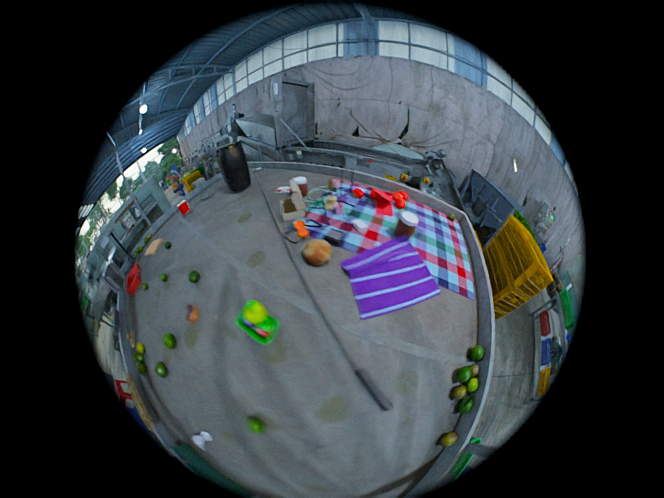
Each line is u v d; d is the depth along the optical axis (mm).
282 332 358
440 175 1240
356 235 594
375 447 132
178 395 137
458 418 121
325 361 313
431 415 169
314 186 895
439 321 359
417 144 1941
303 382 274
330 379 282
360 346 337
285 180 988
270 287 445
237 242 576
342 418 208
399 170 1407
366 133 2237
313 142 2276
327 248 492
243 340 331
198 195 1045
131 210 668
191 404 139
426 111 1330
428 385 238
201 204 883
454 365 256
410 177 2581
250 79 1549
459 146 1452
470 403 124
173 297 378
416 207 766
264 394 240
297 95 1377
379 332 359
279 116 1349
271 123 1679
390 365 297
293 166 1111
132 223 716
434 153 1360
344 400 243
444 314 371
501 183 1266
